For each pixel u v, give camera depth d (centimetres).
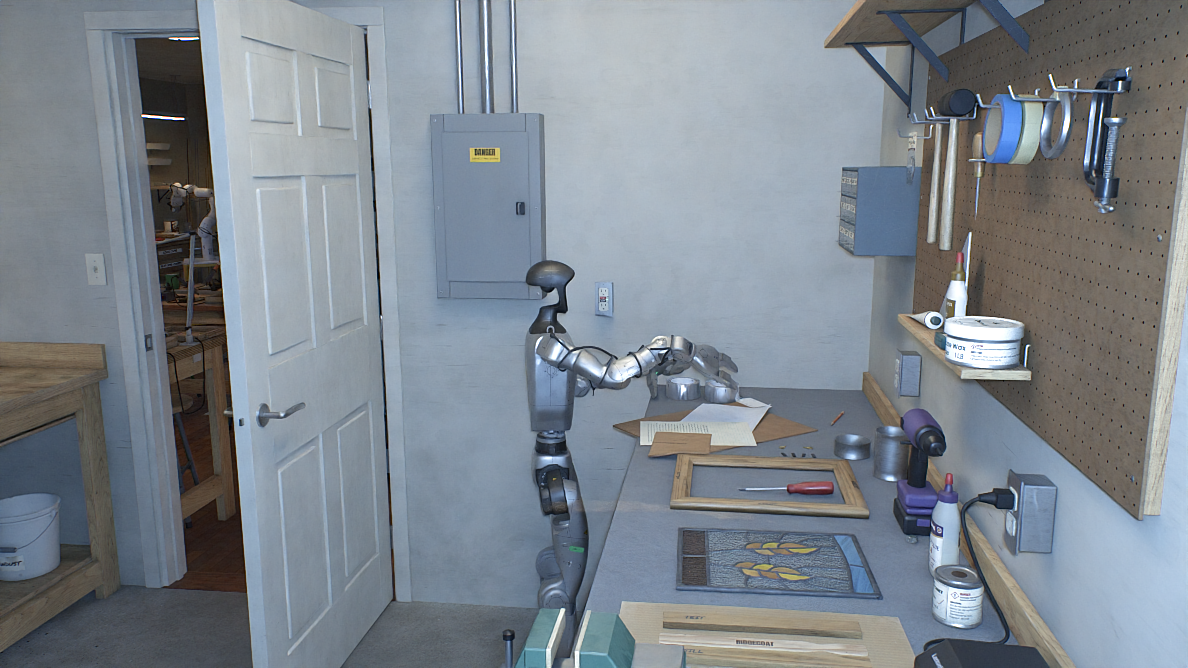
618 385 237.6
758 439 233.7
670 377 304.4
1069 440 120.0
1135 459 101.2
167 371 341.8
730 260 294.4
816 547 167.8
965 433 178.5
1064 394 122.0
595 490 315.7
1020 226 141.3
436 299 310.3
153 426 334.3
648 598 149.6
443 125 290.2
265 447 236.7
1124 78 101.9
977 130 166.4
